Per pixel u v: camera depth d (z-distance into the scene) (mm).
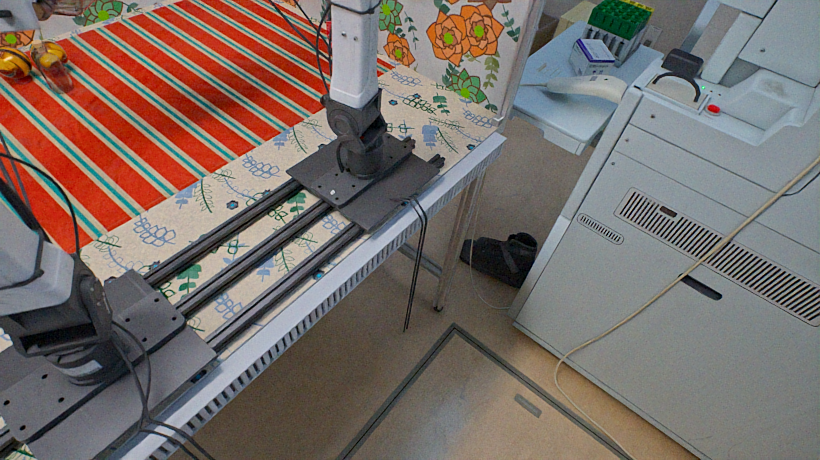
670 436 1339
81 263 477
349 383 1412
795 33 761
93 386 520
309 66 1037
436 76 1031
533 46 2591
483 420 1375
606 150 943
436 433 1340
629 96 849
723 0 797
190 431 564
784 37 773
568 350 1423
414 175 801
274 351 627
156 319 578
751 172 790
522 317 1480
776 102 758
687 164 853
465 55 947
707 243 923
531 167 2133
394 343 1510
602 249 1102
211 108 912
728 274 933
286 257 699
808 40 755
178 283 655
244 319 606
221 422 1309
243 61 1028
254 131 878
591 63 1075
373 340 1510
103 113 874
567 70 1141
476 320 1591
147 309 586
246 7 1188
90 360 494
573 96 1068
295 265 691
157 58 1007
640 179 932
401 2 975
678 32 2344
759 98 770
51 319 450
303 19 1173
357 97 650
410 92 1008
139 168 791
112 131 844
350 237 714
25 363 540
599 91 968
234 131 873
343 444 1299
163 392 532
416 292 1643
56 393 512
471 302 1636
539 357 1522
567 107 1037
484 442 1335
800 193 760
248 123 892
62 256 444
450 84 1018
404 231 769
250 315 610
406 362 1471
